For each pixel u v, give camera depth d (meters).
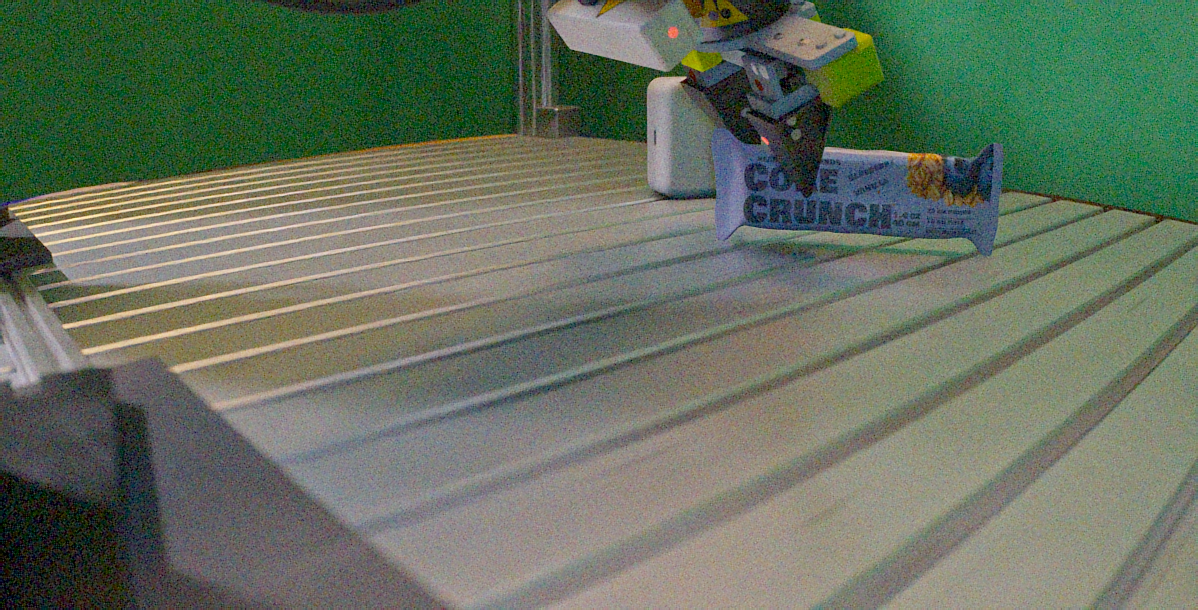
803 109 0.434
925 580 0.183
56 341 0.287
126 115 0.862
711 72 0.490
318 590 0.140
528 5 1.093
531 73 1.112
